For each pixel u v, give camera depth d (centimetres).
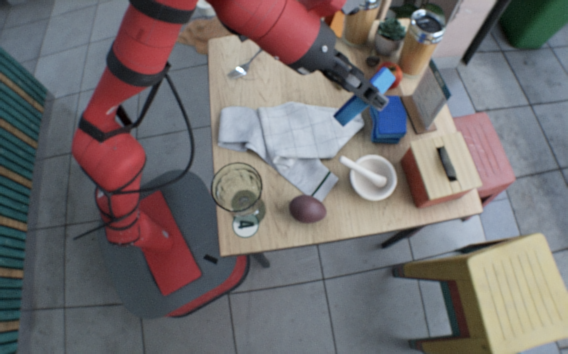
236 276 120.1
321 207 66.0
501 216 138.9
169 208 116.0
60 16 202.0
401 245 137.1
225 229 70.0
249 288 133.5
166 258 108.6
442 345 94.3
